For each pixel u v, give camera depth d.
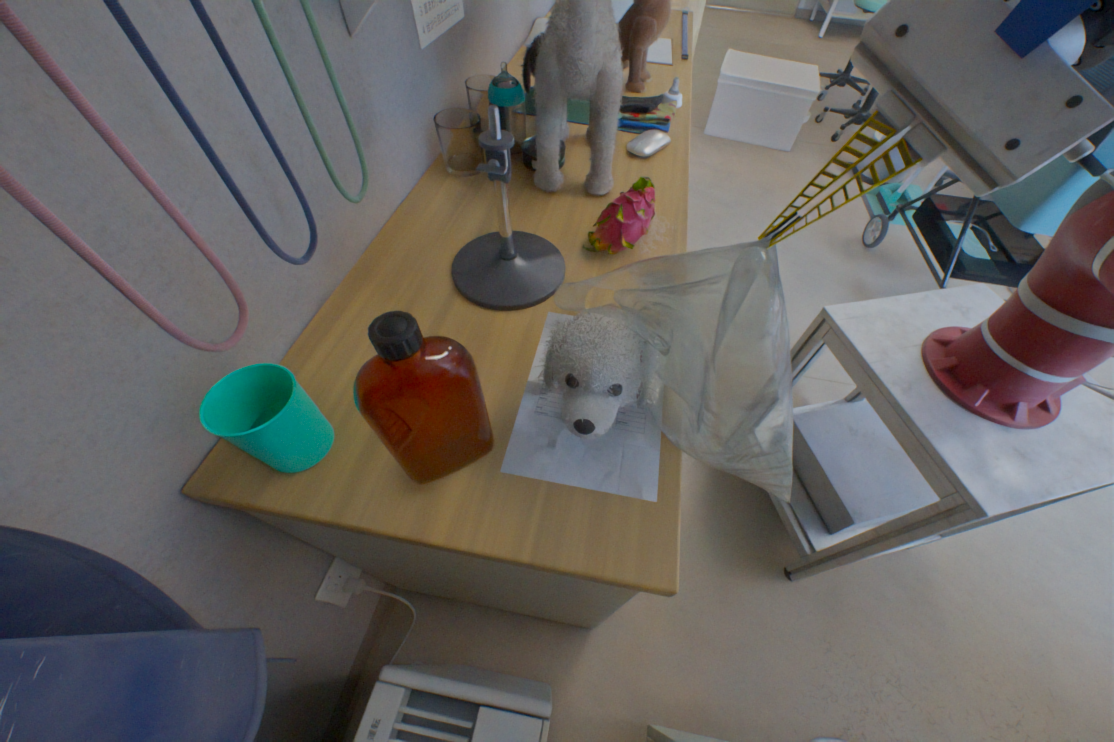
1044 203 1.178
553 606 0.728
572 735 0.852
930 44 0.248
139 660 0.285
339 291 0.581
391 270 0.612
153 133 0.337
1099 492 1.246
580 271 0.635
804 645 0.969
